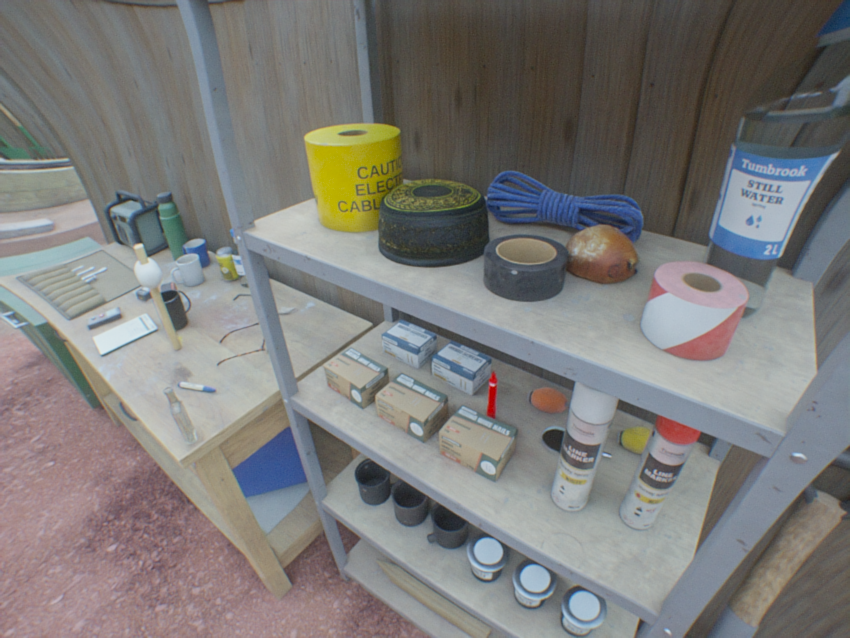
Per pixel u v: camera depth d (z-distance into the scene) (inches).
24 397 93.79
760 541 37.19
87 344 52.15
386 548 45.19
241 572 62.12
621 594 25.47
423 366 43.88
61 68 78.53
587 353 19.43
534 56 30.05
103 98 75.47
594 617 35.11
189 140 63.06
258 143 53.45
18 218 190.11
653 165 28.96
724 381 17.63
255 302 35.38
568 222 28.65
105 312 56.53
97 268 69.50
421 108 37.70
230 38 47.39
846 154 22.97
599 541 28.63
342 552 57.59
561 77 29.81
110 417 88.07
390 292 24.77
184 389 45.48
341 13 37.57
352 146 27.72
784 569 33.55
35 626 59.33
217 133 27.60
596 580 26.38
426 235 25.49
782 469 15.62
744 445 16.22
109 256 73.17
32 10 72.33
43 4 69.39
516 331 20.89
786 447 15.15
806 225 25.00
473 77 33.68
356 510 48.92
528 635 37.39
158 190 78.36
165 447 39.19
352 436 36.82
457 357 41.13
